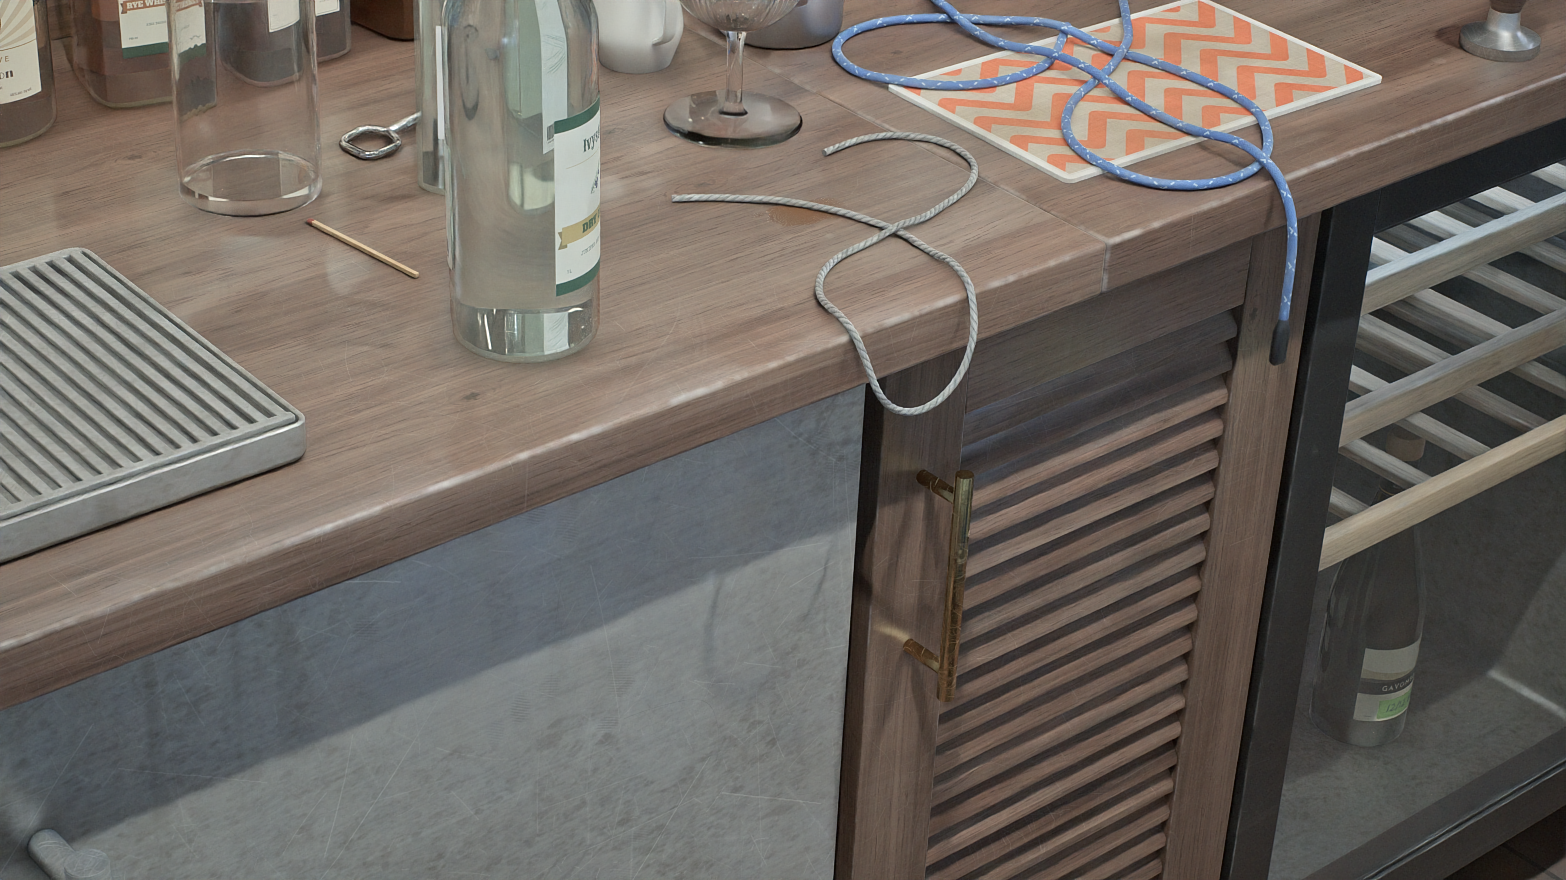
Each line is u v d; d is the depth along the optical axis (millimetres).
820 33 1976
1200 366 1926
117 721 1427
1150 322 1858
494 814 1641
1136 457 1921
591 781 1685
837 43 1972
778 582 1721
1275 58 1991
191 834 1492
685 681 1703
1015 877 2051
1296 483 2058
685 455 1619
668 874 1771
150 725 1442
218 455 1430
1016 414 1812
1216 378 1953
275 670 1483
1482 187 2054
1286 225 1913
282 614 1469
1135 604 1998
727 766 1764
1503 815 2513
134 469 1407
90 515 1394
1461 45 2031
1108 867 2119
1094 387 1853
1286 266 1838
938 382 1741
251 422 1494
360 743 1546
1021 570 1889
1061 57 1947
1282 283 1938
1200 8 2068
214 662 1453
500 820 1647
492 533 1544
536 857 1681
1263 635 2125
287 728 1506
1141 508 1956
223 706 1469
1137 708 2062
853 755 1856
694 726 1726
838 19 1990
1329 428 2055
